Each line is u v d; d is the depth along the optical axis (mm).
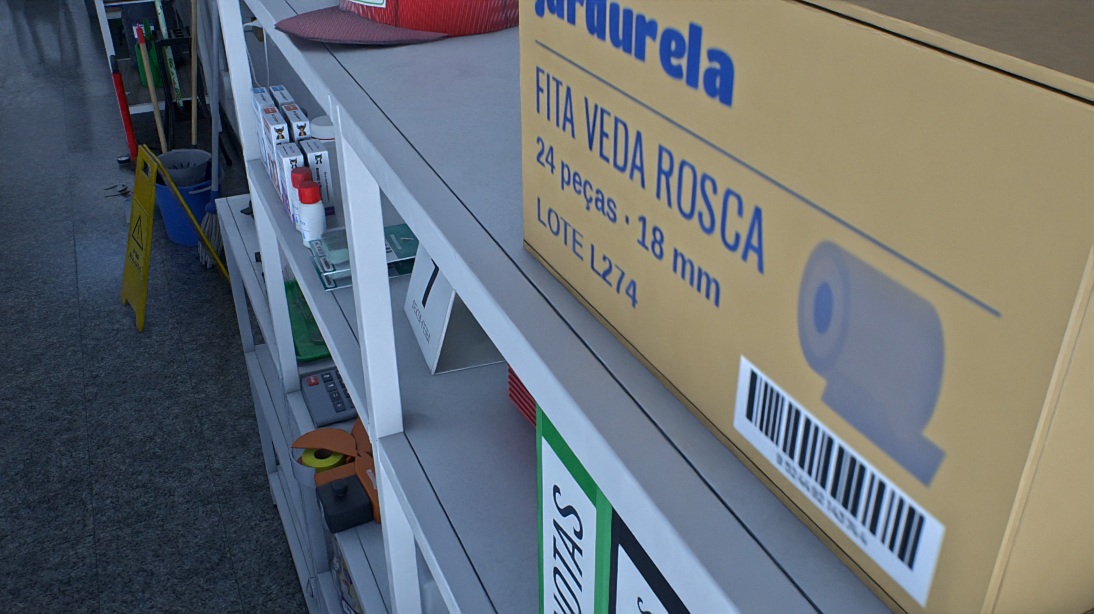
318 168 1211
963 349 253
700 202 351
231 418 3040
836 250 290
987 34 238
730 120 323
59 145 4986
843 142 277
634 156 386
